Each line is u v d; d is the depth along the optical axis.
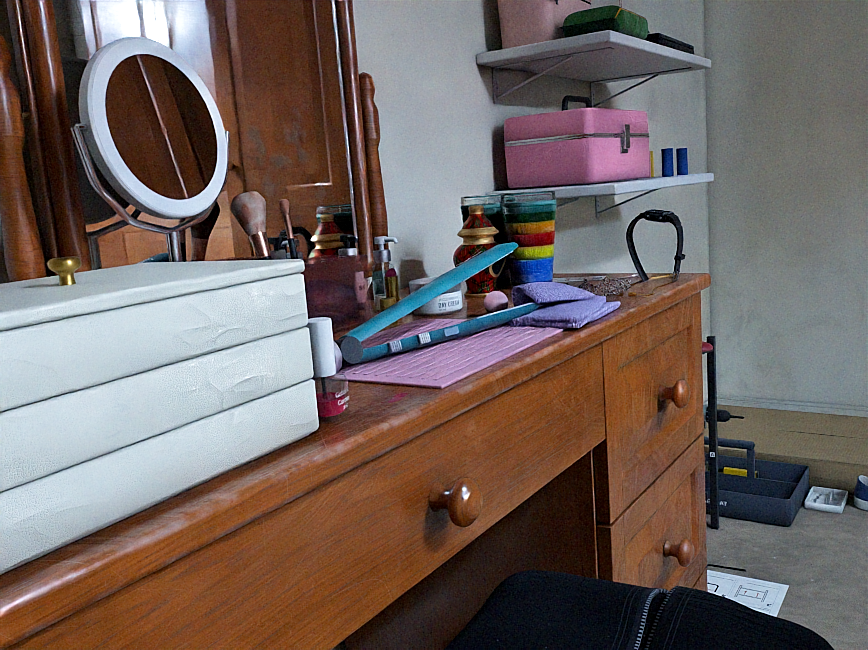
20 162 0.748
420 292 0.796
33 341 0.375
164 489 0.441
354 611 0.557
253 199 0.914
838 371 2.693
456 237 1.498
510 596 0.788
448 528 0.653
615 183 1.428
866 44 2.484
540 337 0.810
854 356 2.658
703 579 1.269
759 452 2.340
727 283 2.844
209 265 0.538
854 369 2.665
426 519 0.626
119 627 0.404
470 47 1.519
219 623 0.458
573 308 0.885
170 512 0.432
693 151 2.678
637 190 1.511
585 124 1.459
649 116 2.324
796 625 0.731
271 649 0.492
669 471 1.115
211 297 0.466
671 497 1.150
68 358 0.391
